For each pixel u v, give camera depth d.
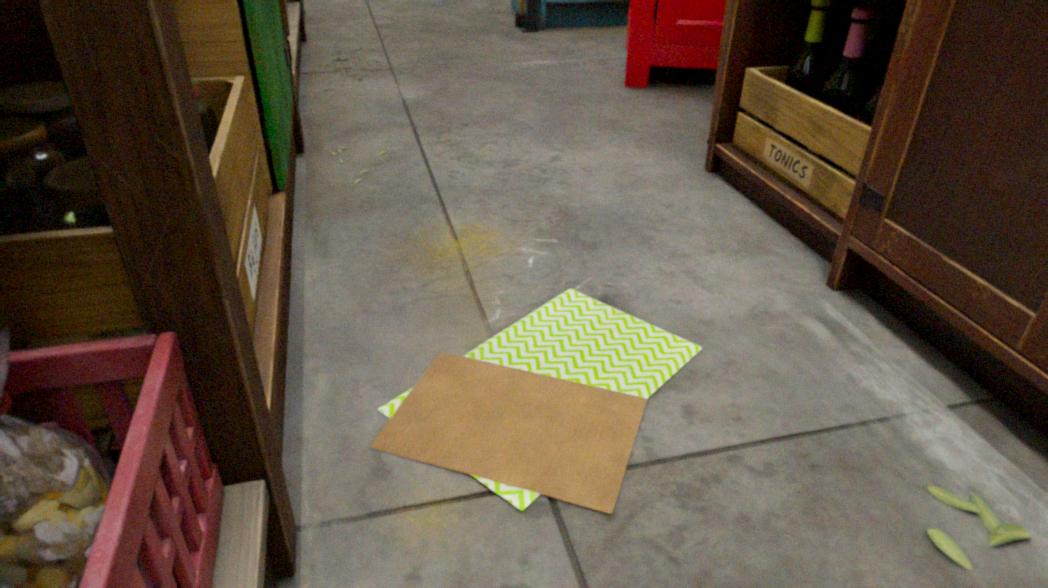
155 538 0.404
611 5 2.895
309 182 1.492
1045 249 0.792
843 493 0.786
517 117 1.889
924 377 0.966
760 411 0.900
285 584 0.675
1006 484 0.801
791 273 1.202
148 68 0.420
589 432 0.856
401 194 1.450
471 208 1.399
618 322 1.062
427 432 0.851
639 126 1.845
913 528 0.746
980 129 0.854
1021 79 0.795
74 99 0.418
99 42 0.406
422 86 2.123
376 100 1.995
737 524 0.746
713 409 0.901
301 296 1.112
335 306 1.089
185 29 0.954
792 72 1.366
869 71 1.376
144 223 0.467
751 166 1.430
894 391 0.939
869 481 0.802
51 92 0.815
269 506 0.626
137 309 0.598
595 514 0.754
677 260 1.234
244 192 0.823
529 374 0.949
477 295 1.129
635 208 1.413
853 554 0.717
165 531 0.432
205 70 0.987
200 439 0.530
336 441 0.840
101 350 0.478
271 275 0.893
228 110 0.821
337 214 1.365
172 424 0.474
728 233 1.326
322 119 1.845
